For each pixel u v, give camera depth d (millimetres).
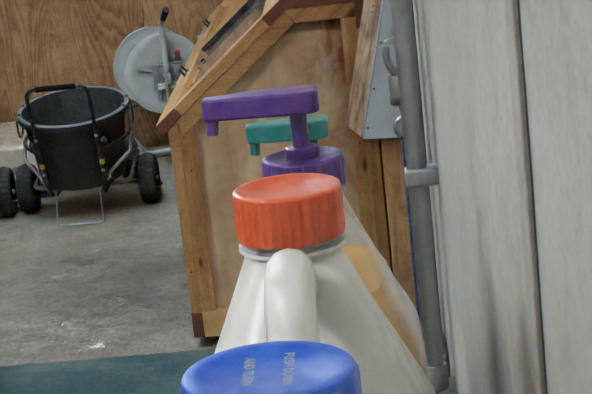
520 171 633
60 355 6030
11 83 9425
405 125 1405
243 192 652
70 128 7676
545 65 540
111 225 7795
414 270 1723
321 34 5628
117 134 7852
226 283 5887
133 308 6478
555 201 550
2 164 8520
